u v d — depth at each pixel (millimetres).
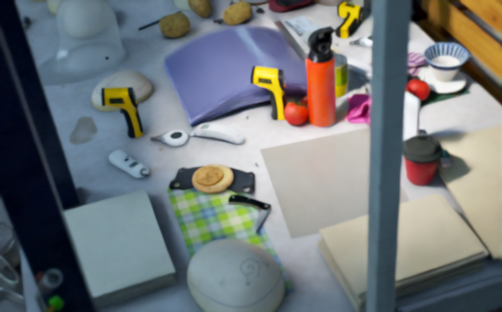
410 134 1763
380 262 1265
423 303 1458
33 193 1147
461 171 1693
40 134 1620
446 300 1498
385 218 1201
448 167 1707
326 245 1543
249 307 1408
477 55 2343
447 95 1968
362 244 1512
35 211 1169
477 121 1874
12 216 1161
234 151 1870
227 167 1787
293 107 1893
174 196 1757
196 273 1462
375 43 1014
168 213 1714
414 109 1706
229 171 1774
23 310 2437
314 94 1852
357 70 2055
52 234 1207
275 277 1440
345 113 1952
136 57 2275
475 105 1926
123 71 2094
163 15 2471
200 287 1450
